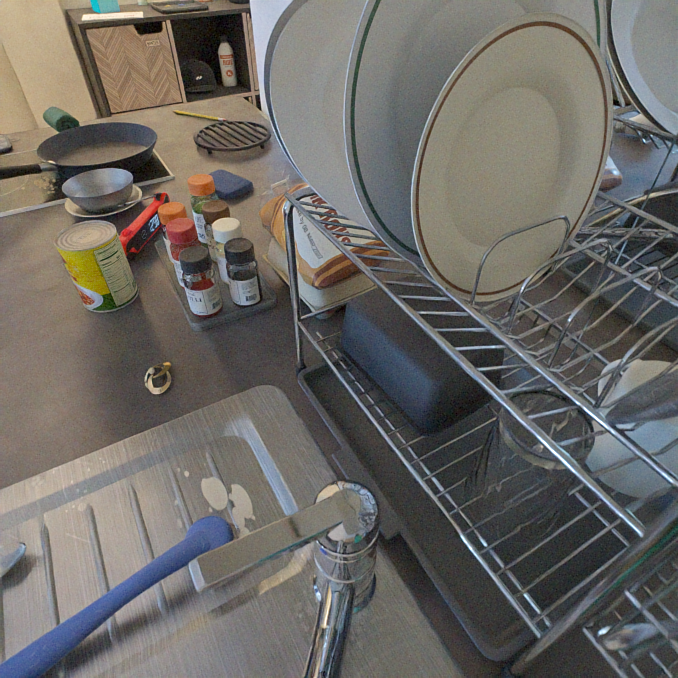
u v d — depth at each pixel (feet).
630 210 1.280
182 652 1.191
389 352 1.433
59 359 1.949
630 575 0.672
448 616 1.255
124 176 2.910
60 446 1.642
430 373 1.326
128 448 1.628
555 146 1.165
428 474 1.325
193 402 1.783
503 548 1.372
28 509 1.477
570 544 1.380
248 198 2.974
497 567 1.333
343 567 1.050
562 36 0.987
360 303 1.550
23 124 6.912
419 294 1.584
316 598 1.280
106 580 1.338
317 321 2.120
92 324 2.107
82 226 2.086
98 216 2.694
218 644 1.203
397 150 1.081
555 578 1.312
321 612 1.067
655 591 0.907
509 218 1.194
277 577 1.334
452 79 0.900
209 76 7.115
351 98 0.931
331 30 1.350
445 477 1.539
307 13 1.316
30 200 2.923
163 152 3.503
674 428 1.086
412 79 1.030
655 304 1.120
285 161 3.383
